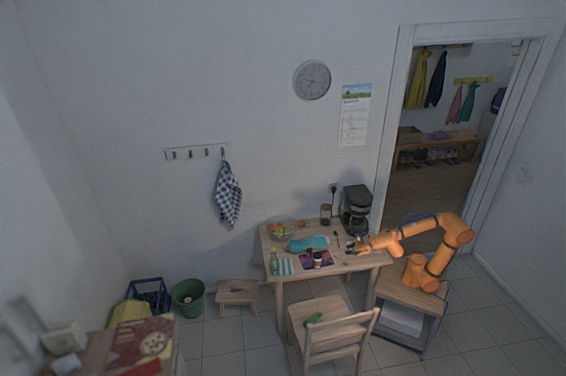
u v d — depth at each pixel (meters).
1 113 0.941
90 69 1.800
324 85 2.065
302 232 2.504
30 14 1.621
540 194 2.456
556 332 2.457
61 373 1.419
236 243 2.685
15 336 0.901
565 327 2.383
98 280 2.136
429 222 1.983
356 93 2.145
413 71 4.347
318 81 2.044
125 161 2.129
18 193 0.973
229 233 2.614
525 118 2.477
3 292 0.872
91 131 1.985
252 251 2.765
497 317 2.661
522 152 2.569
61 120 1.903
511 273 2.812
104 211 2.306
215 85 1.966
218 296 2.622
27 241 0.989
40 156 1.661
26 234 0.988
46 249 1.077
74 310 1.811
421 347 2.318
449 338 2.513
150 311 2.305
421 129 4.869
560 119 2.245
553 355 2.381
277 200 2.518
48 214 1.110
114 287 2.372
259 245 2.742
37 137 1.654
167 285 2.812
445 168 4.852
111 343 1.568
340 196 2.604
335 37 1.934
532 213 2.542
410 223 2.018
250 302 2.608
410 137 4.516
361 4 1.860
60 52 1.731
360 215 2.329
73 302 1.811
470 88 4.563
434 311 2.077
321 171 2.442
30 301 0.972
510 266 2.814
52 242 1.114
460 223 1.867
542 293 2.536
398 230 1.992
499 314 2.685
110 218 2.346
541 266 2.517
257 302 2.852
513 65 4.553
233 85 1.984
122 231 2.425
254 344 2.511
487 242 3.052
